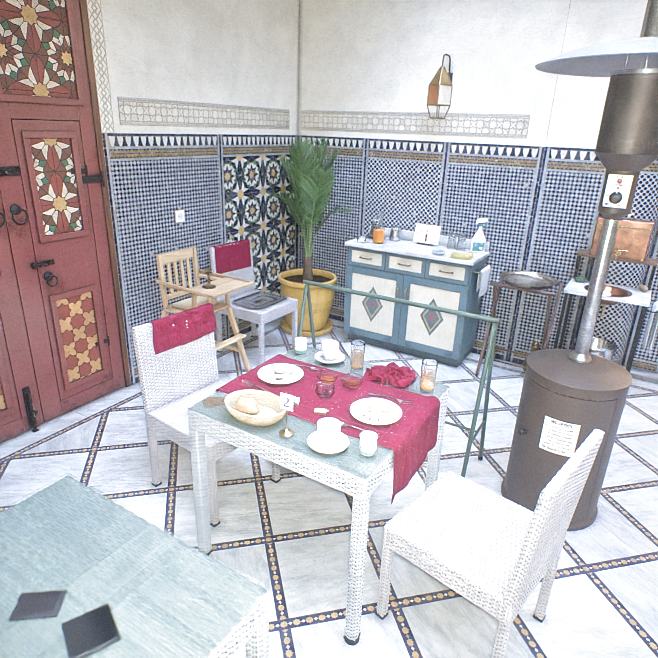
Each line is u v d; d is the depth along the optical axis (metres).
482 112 3.927
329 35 4.377
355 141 4.532
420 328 4.268
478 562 1.748
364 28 4.206
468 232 4.247
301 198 4.501
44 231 2.976
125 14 3.114
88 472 2.831
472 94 3.927
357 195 4.674
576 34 3.479
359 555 1.776
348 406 2.080
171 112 3.549
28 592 1.214
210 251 4.074
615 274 3.938
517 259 4.106
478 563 1.747
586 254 3.675
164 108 3.494
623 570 2.315
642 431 3.418
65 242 3.112
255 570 2.247
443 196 4.268
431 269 4.066
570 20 3.473
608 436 2.381
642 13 3.268
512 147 3.886
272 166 4.595
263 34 4.145
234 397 2.036
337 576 2.232
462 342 4.143
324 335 4.802
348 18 4.251
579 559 2.367
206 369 2.833
